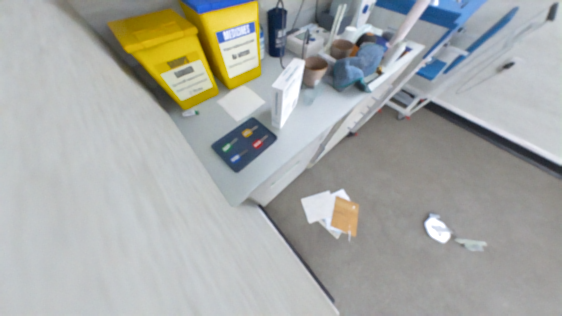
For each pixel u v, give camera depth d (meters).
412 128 1.554
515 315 0.842
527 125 1.260
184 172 0.188
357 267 0.942
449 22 0.578
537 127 1.228
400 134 1.509
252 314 0.105
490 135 1.460
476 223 1.089
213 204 0.202
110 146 0.096
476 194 1.201
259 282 0.155
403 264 0.954
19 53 0.083
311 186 1.210
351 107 0.437
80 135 0.080
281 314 0.148
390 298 0.869
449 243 1.020
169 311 0.058
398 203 1.153
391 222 1.081
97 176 0.072
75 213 0.053
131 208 0.076
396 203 1.152
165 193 0.115
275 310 0.142
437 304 0.860
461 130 1.552
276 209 1.113
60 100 0.085
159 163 0.142
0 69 0.066
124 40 0.257
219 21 0.309
